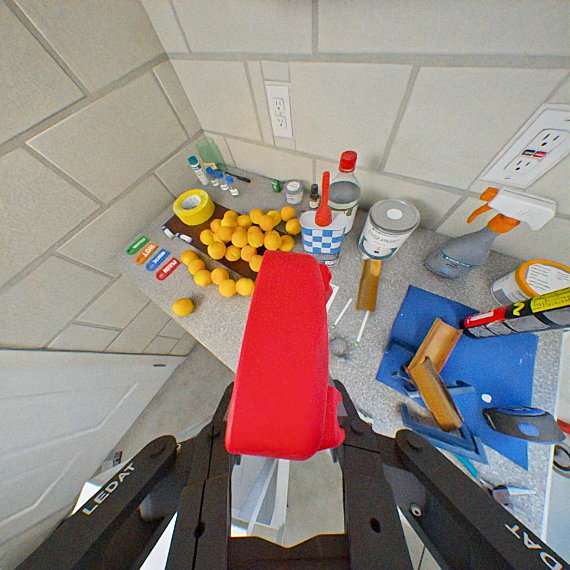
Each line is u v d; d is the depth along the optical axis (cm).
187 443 7.2
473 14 25.0
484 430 32.6
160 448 6.4
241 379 5.7
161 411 122.0
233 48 44.6
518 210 28.3
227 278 52.3
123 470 5.8
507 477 30.0
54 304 60.7
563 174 31.6
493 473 30.4
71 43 42.3
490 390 34.9
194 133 72.2
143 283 59.1
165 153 67.3
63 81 43.6
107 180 57.7
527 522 27.7
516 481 29.7
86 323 71.1
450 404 31.6
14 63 38.1
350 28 31.9
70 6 40.3
